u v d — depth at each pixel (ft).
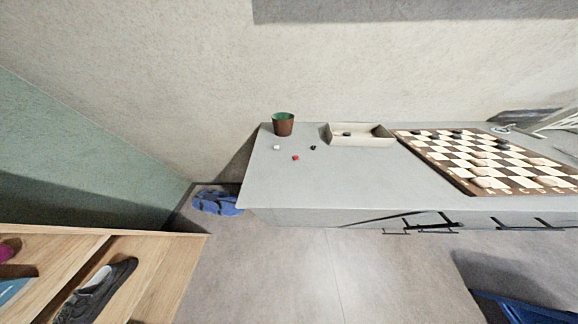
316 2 0.923
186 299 2.286
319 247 2.853
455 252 2.752
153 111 1.755
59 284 0.997
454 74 1.309
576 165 1.124
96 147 1.966
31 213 1.463
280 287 2.385
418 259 2.670
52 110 1.591
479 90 1.444
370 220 1.764
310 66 1.267
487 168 1.055
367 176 1.060
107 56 1.222
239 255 2.761
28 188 1.445
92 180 1.927
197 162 2.949
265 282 2.438
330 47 1.139
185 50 1.173
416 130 1.490
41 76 1.386
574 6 0.921
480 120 1.802
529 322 1.792
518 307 1.895
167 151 2.583
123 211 2.302
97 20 1.017
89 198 1.899
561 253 2.715
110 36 1.098
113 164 2.163
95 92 1.533
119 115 1.823
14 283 0.916
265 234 3.065
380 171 1.100
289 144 1.424
